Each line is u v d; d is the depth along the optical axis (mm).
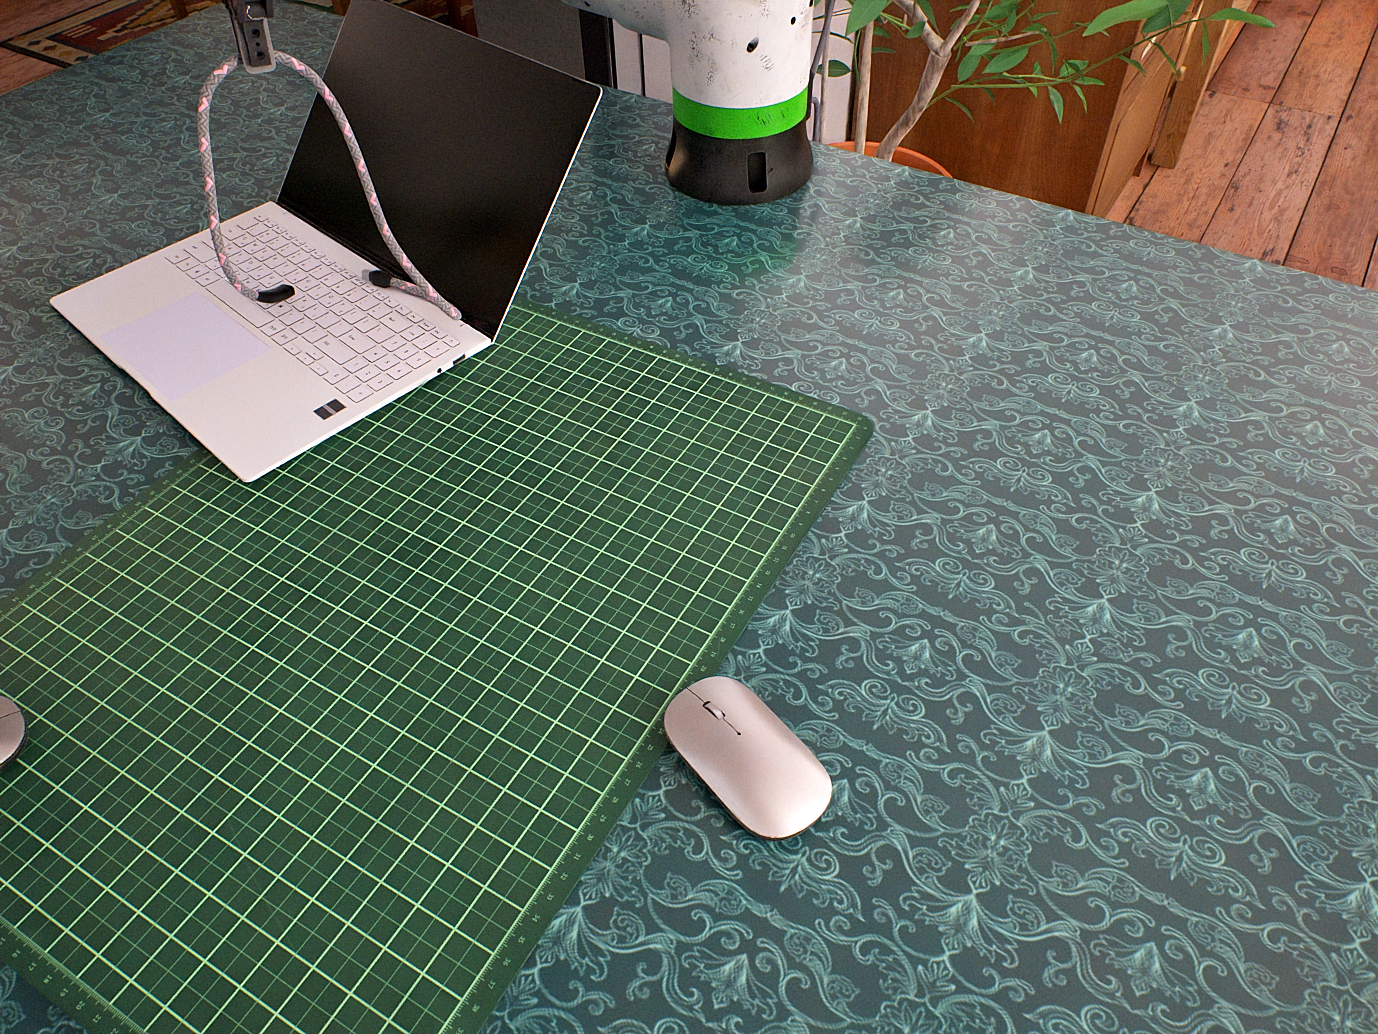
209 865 548
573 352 848
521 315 886
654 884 538
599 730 599
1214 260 922
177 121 1168
